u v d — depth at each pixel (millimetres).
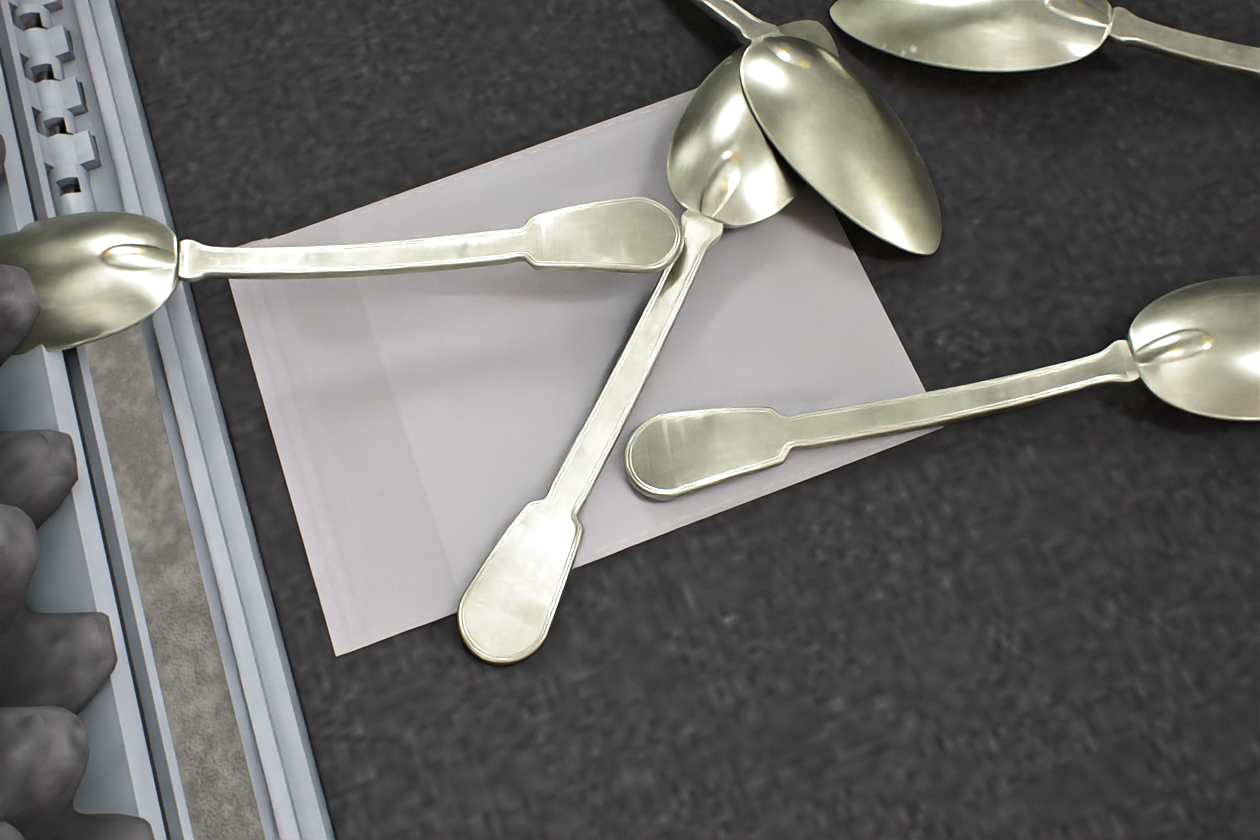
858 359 420
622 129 459
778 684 384
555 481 406
